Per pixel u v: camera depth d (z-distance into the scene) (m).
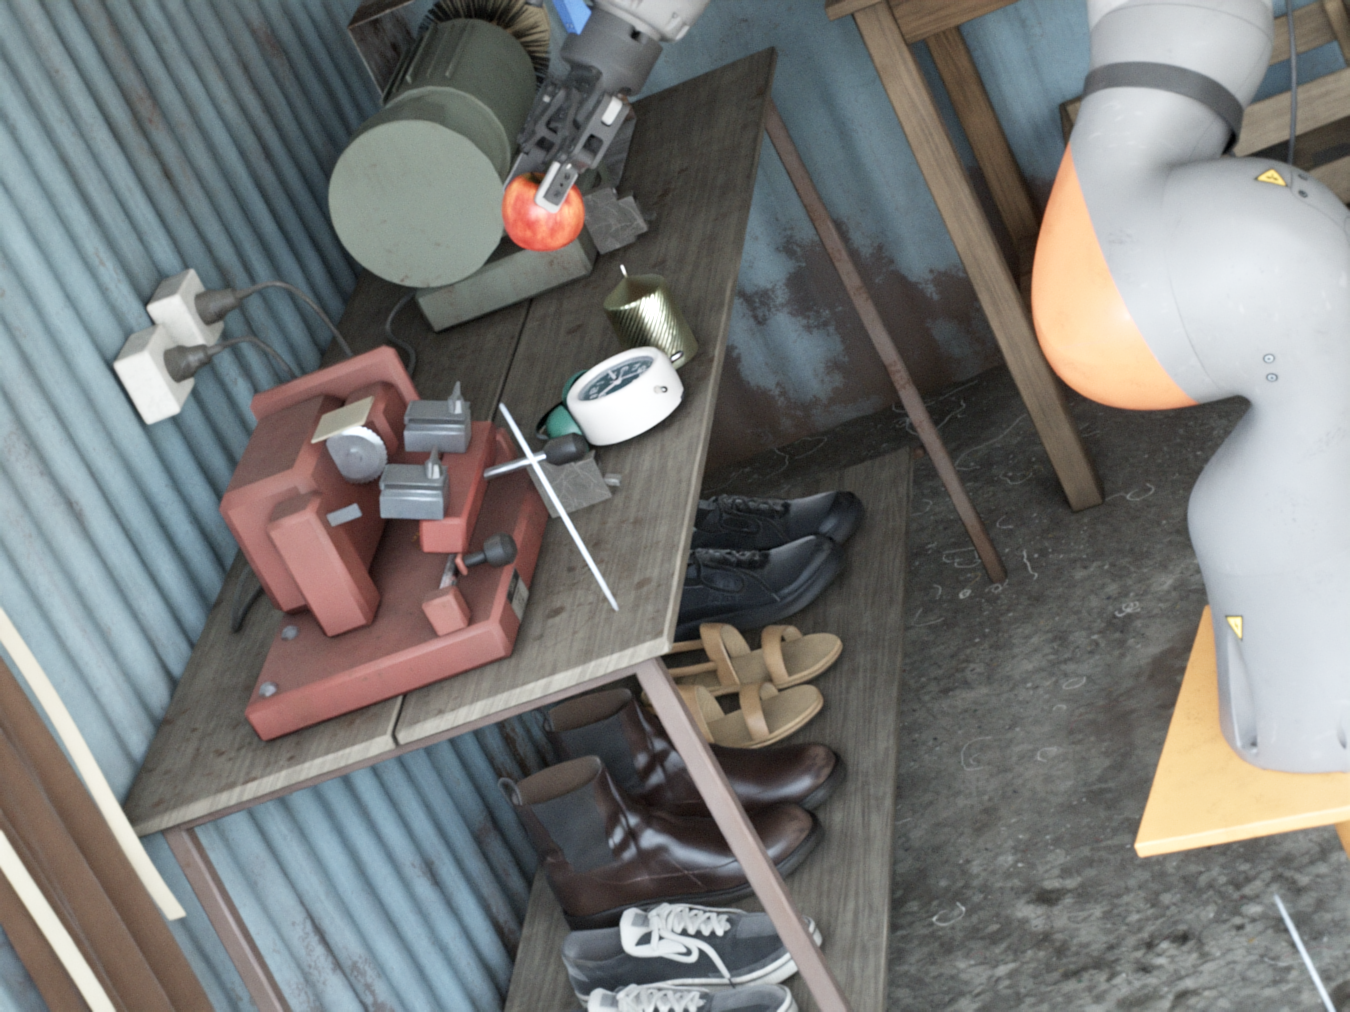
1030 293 4.478
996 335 4.224
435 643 2.748
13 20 3.227
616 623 2.717
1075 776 3.757
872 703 3.609
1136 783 3.687
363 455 2.925
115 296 3.247
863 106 4.699
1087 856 3.600
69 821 2.700
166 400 3.173
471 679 2.746
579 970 3.253
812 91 4.698
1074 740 3.828
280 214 3.770
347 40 4.226
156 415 3.181
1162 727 3.767
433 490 2.755
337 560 2.806
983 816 3.769
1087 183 2.305
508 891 3.714
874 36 4.049
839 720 3.608
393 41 3.828
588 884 3.376
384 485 2.757
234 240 3.610
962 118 4.597
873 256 4.806
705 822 3.396
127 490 3.104
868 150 4.723
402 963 3.335
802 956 2.812
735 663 3.806
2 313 2.998
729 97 3.862
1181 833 2.379
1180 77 2.308
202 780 2.807
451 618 2.735
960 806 3.811
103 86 3.397
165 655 3.073
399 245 3.371
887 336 4.103
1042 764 3.812
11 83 3.173
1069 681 3.954
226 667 3.005
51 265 3.131
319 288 3.808
